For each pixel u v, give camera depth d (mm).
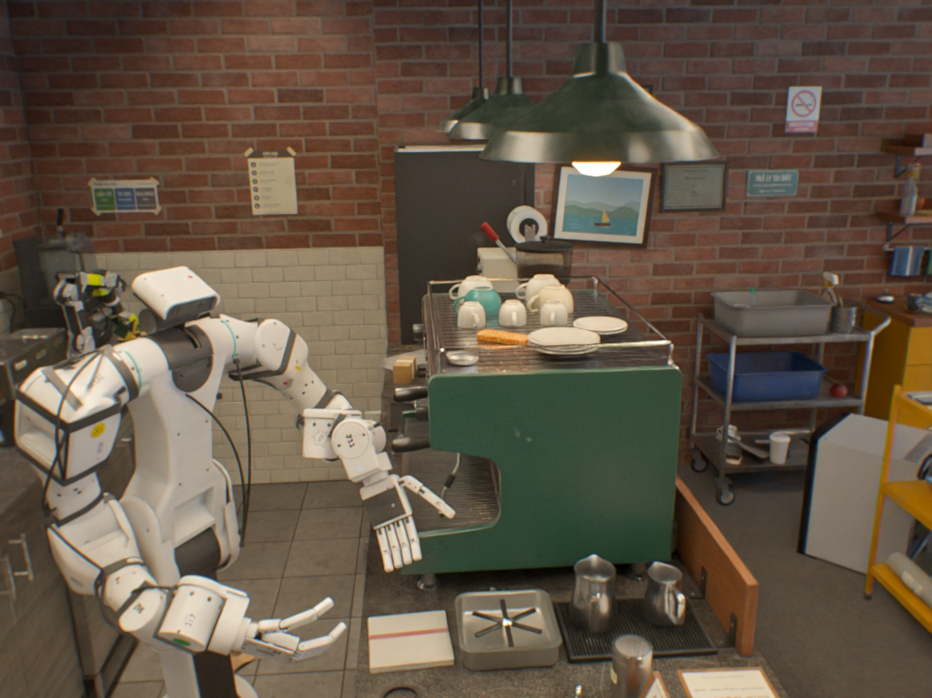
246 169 3791
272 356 1688
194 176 3784
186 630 1250
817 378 3821
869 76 3887
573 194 3917
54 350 3197
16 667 2147
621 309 4121
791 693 2666
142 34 3596
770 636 2955
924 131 3981
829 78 3875
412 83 3740
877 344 4109
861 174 4019
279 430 4166
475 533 1589
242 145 3761
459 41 3704
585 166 866
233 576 3391
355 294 3996
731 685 1363
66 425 1290
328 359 4079
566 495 1580
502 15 3686
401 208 3282
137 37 3598
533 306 2024
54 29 3564
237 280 3933
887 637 2941
